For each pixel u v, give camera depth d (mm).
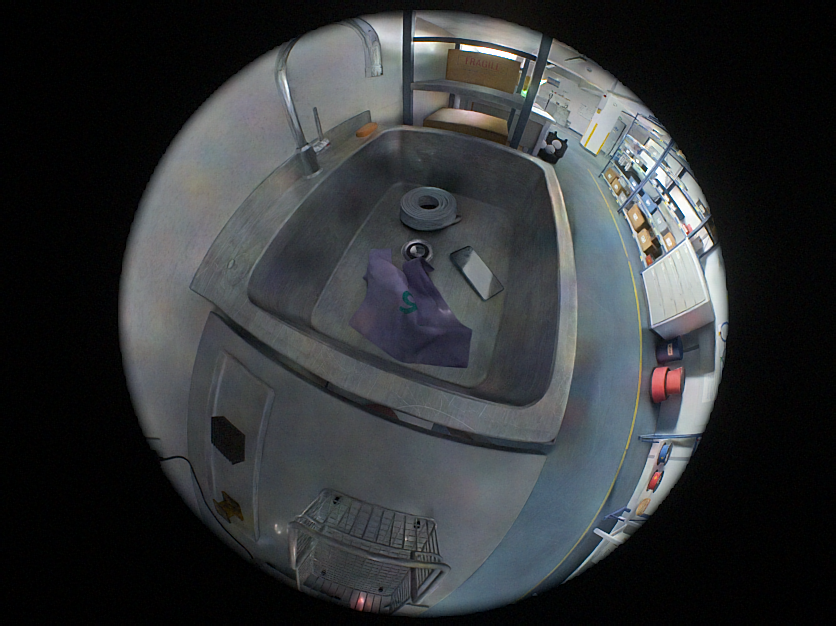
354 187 429
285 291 340
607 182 1944
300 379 198
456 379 414
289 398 188
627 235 1618
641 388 952
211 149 92
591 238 1456
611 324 1149
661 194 754
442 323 447
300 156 258
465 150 440
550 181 351
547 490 751
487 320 460
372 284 418
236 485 119
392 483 162
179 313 151
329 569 81
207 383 175
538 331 274
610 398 950
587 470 767
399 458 174
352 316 449
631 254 1487
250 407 173
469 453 177
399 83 397
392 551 119
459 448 180
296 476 153
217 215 182
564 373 205
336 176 348
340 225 446
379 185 538
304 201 299
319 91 199
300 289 385
